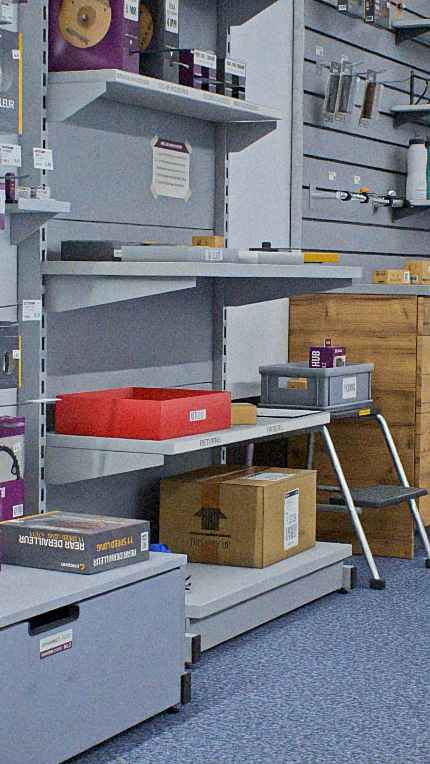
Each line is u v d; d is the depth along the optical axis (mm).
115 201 4028
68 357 3854
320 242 5251
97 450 3656
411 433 4961
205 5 4434
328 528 5100
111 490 4070
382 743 3015
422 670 3579
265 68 4889
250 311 4862
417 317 4939
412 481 4968
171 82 3837
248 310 4849
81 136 3867
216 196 4535
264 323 4959
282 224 5052
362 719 3177
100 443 3659
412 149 5801
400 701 3315
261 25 4850
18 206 3421
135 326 4148
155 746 2978
